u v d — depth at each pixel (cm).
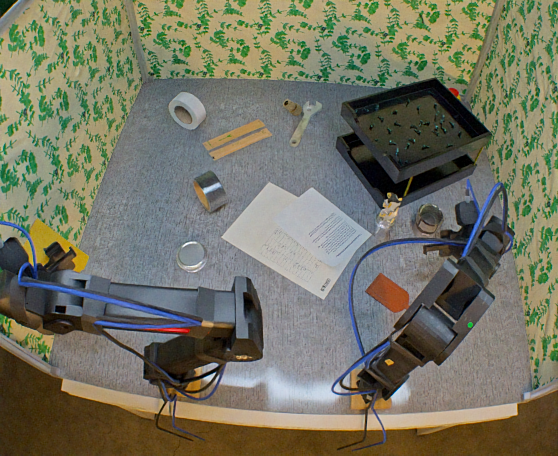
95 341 88.7
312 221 108.0
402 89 113.2
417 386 84.1
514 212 103.4
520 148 100.2
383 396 74.9
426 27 116.7
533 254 91.4
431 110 112.5
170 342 69.3
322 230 106.6
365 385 77.6
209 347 60.1
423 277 99.3
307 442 147.3
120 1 109.4
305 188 114.1
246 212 109.5
